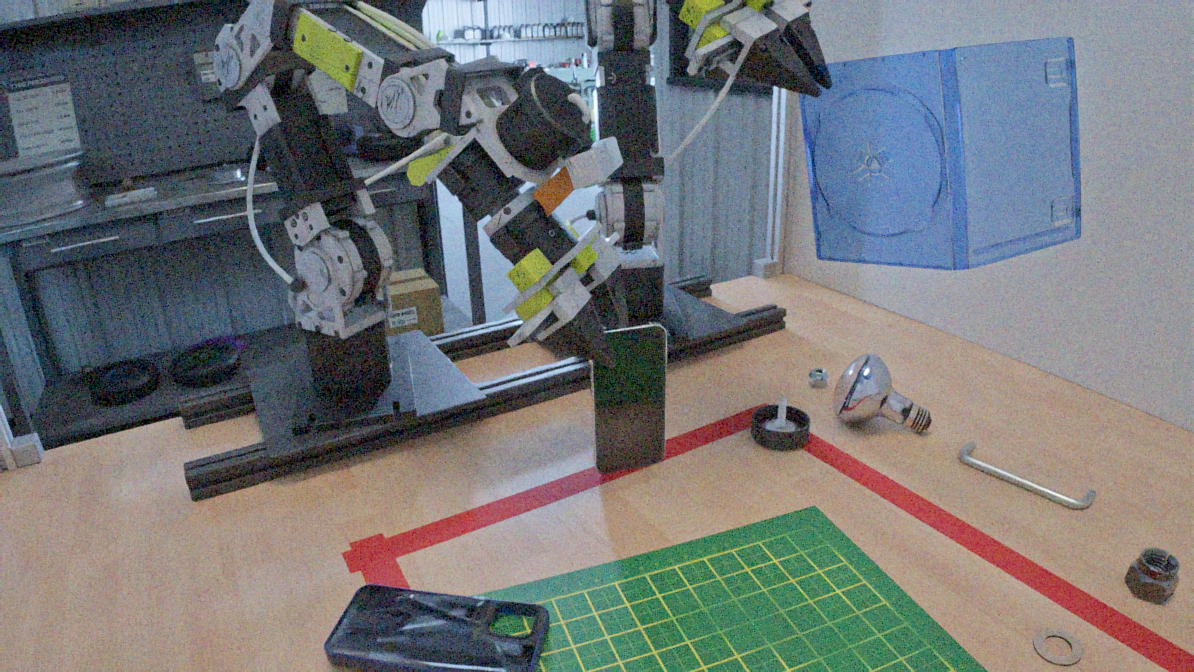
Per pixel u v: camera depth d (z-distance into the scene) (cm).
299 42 61.4
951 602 50.6
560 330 58.7
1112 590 49.4
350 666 46.5
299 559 57.8
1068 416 74.4
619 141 86.6
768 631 49.1
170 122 248.3
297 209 68.7
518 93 55.5
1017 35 77.5
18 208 193.5
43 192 197.3
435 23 1203.8
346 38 59.3
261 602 52.8
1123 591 49.1
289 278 72.5
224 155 262.4
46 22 199.1
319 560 57.7
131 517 62.4
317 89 271.5
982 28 81.3
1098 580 50.7
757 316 96.7
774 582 53.8
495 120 56.4
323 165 70.9
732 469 68.9
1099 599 48.8
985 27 80.9
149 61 237.2
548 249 59.7
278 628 50.3
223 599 52.9
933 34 87.5
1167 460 64.7
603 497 65.5
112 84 233.1
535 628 48.7
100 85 231.0
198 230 218.1
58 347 255.7
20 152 223.3
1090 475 63.8
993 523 58.7
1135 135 68.4
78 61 224.2
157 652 47.2
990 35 80.6
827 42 103.1
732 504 63.8
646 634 49.5
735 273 330.8
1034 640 45.8
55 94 223.6
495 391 79.0
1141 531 55.3
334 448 71.7
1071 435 70.8
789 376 86.7
